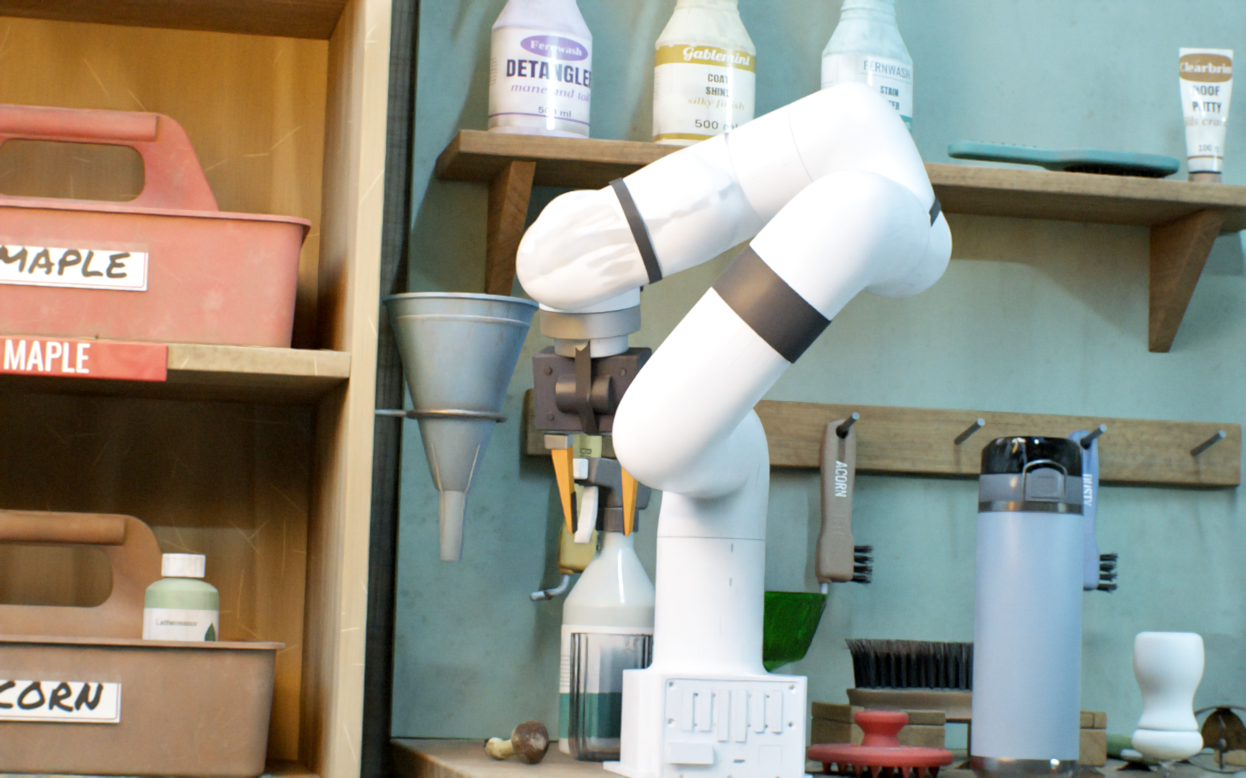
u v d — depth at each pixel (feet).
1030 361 8.069
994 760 6.294
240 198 7.616
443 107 7.751
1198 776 6.907
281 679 7.525
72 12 7.428
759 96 7.958
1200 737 6.798
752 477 6.285
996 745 6.295
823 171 6.229
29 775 6.449
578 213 6.270
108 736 6.501
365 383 6.600
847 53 7.639
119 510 7.469
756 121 6.335
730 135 6.343
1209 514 8.151
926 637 7.925
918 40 8.081
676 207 6.186
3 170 7.481
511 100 7.424
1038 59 8.159
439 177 7.689
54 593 7.412
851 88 6.246
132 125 6.986
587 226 6.255
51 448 7.444
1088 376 8.105
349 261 6.775
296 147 7.663
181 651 6.546
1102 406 8.106
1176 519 8.127
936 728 7.161
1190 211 7.855
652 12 7.910
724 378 5.909
